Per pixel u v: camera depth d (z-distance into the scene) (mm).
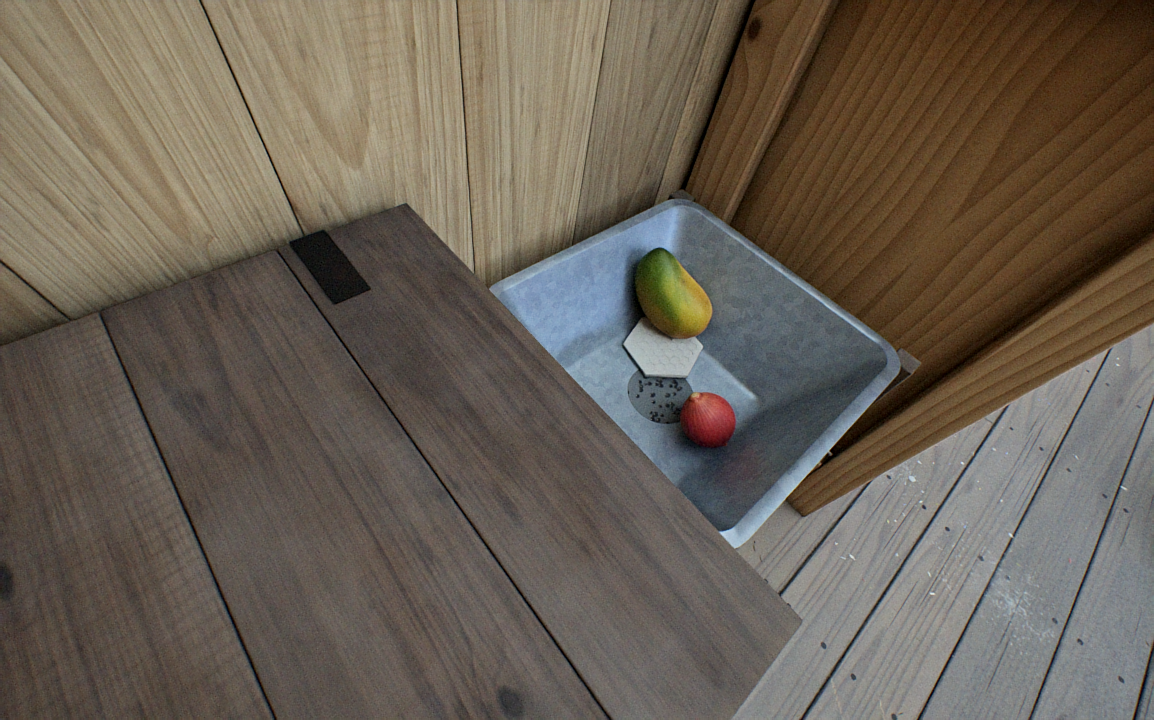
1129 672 894
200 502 273
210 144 327
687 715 244
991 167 523
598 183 654
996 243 552
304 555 264
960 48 496
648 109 615
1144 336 1479
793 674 821
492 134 479
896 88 553
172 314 343
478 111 449
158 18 269
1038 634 913
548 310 620
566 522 293
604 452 323
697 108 687
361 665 239
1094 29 424
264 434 301
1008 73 478
